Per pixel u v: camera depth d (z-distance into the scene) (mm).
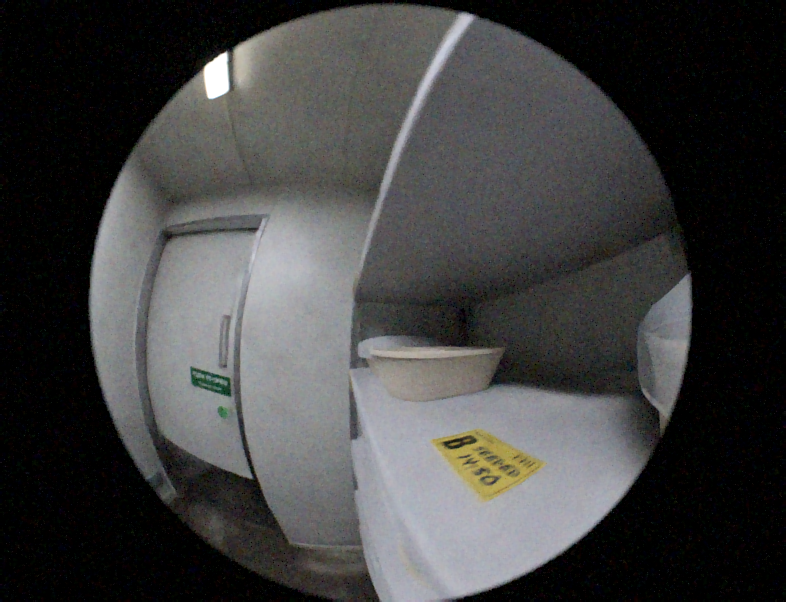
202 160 352
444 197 164
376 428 162
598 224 123
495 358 272
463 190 150
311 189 756
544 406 153
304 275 669
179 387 424
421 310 776
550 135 58
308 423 551
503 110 57
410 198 170
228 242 671
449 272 369
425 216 199
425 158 118
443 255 296
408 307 762
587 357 245
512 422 140
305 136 482
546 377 283
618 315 172
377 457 112
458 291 506
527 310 461
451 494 61
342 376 631
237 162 487
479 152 102
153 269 414
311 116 391
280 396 546
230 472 398
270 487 400
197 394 468
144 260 330
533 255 256
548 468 53
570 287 315
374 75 250
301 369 594
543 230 183
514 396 220
